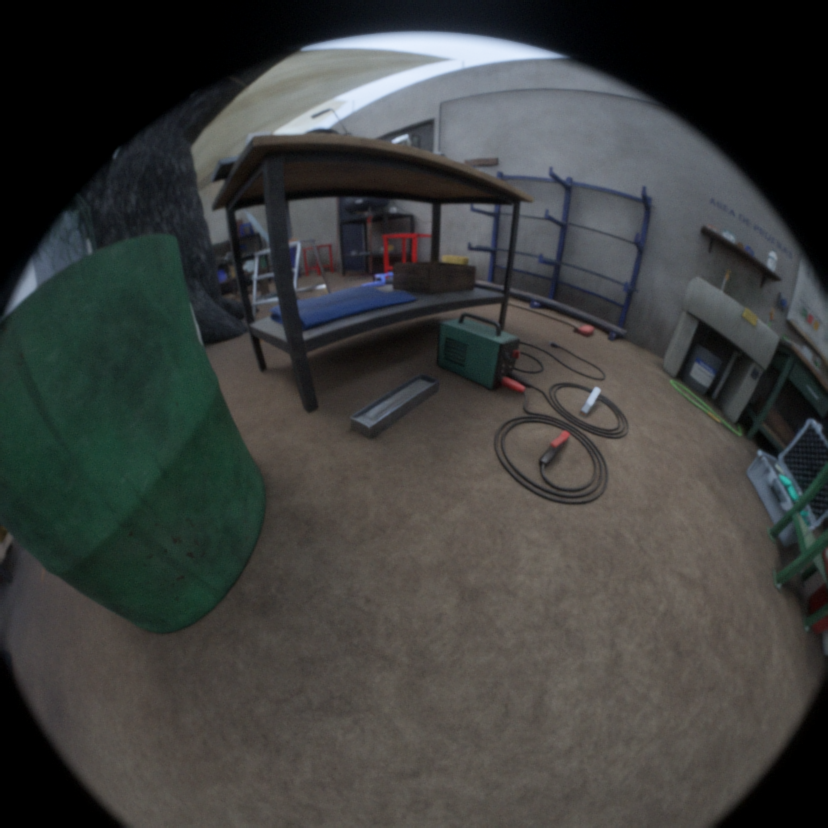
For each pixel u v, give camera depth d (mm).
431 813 211
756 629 287
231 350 1345
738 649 279
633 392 1068
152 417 235
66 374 92
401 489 629
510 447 733
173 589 320
